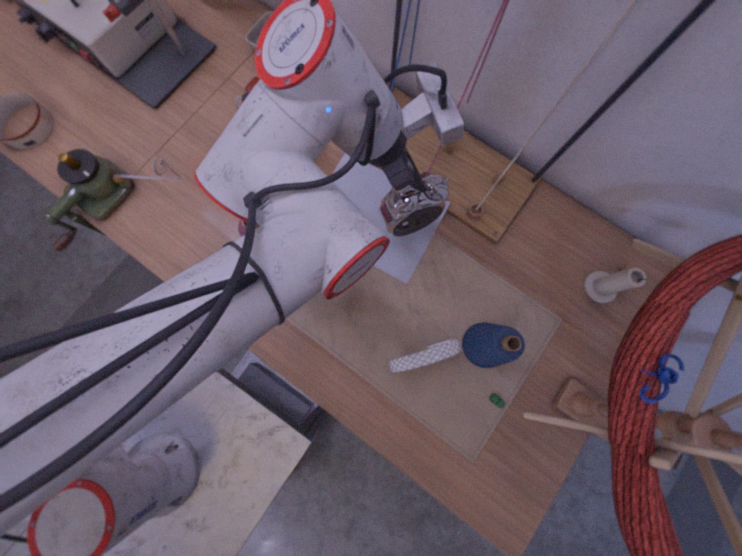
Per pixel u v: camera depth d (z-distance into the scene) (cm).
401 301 73.8
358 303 73.7
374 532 140.4
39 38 88.5
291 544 139.5
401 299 73.9
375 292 74.2
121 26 77.6
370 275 75.0
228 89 85.2
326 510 142.1
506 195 77.3
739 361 90.6
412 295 74.1
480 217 76.2
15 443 17.8
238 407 69.5
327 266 27.7
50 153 81.5
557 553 138.8
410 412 69.1
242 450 67.8
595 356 71.5
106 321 16.7
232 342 24.2
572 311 73.5
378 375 70.6
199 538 64.5
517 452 67.6
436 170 78.6
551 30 53.5
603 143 63.7
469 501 65.7
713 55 44.2
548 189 79.6
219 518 65.2
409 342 72.0
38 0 76.4
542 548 139.2
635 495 27.6
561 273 75.3
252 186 29.2
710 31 42.5
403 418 68.9
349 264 27.1
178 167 80.7
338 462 146.0
